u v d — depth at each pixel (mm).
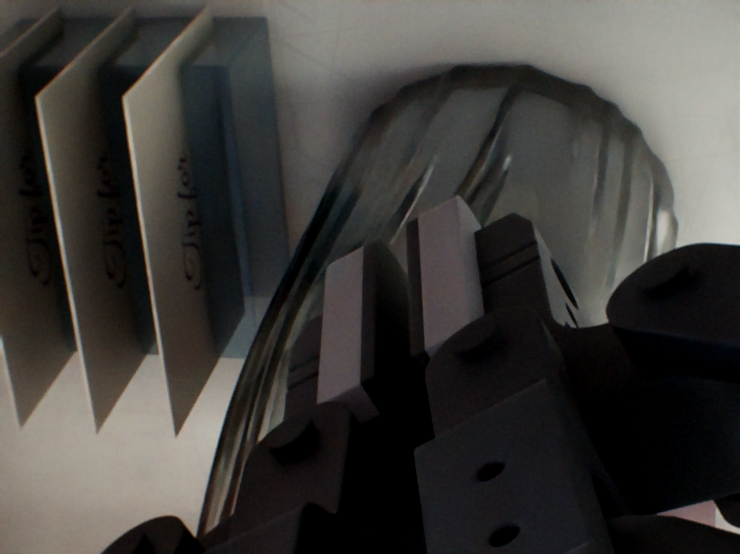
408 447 163
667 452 144
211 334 369
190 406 356
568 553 103
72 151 328
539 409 124
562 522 111
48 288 364
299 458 151
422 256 177
